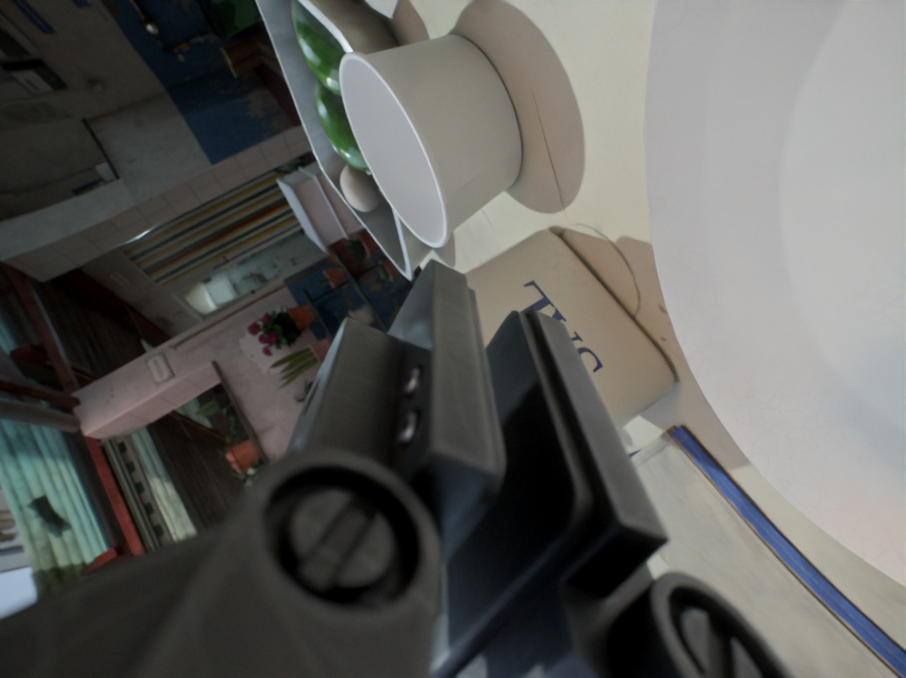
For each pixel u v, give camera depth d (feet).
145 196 12.159
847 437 0.579
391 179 1.130
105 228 12.080
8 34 11.220
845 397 0.565
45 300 14.637
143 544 9.710
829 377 0.569
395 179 1.131
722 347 0.646
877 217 0.446
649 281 0.806
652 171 0.558
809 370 0.582
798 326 0.569
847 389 0.560
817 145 0.453
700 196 0.554
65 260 12.170
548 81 0.754
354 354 0.175
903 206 0.429
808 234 0.504
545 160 0.874
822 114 0.438
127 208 12.017
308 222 8.174
